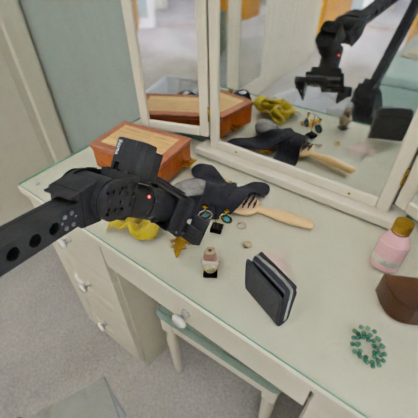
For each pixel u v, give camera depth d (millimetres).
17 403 1192
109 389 696
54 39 1242
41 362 1297
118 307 977
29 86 1375
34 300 1507
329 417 540
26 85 1367
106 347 1331
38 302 1498
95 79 1221
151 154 500
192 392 1195
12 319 1440
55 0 1115
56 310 1464
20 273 1624
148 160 498
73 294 1522
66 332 1385
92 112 1359
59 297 1513
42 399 1198
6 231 347
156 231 710
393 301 542
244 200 777
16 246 342
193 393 1192
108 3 975
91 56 1161
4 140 1383
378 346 518
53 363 1292
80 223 420
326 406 526
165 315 944
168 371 1252
